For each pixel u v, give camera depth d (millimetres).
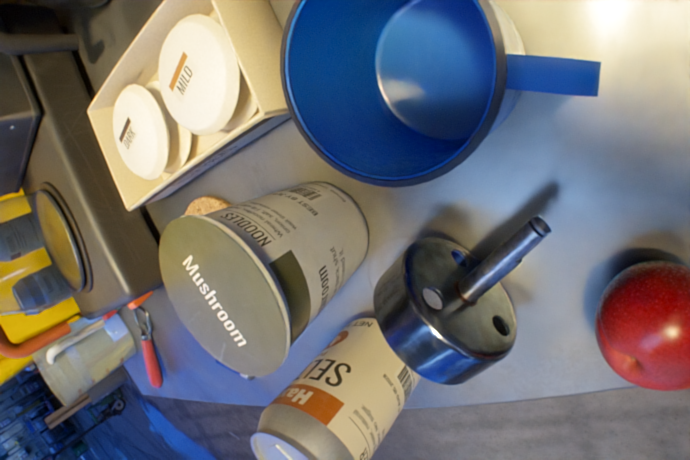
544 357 221
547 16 157
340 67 182
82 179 350
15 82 317
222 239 174
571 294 199
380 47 204
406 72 203
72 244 367
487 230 215
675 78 138
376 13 180
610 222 175
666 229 160
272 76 218
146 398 3544
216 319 203
